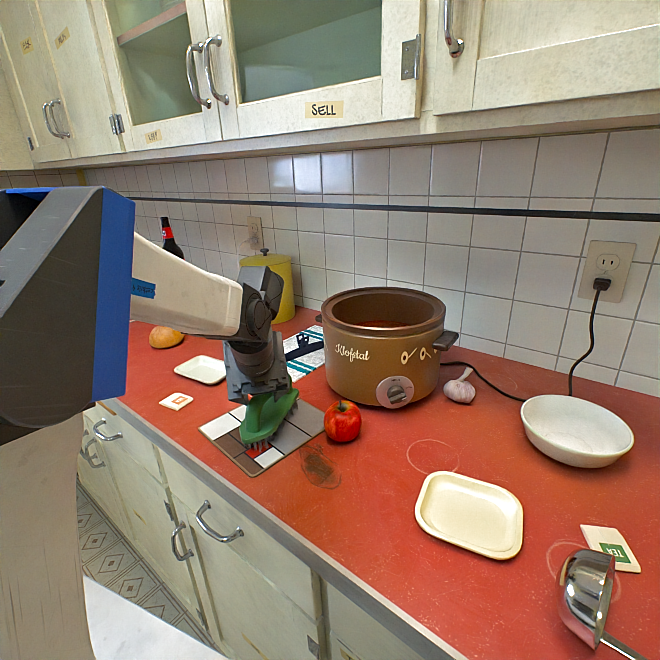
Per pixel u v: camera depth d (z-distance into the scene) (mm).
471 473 564
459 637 371
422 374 684
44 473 186
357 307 832
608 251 691
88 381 190
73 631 213
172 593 1304
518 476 556
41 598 193
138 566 1399
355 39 856
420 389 696
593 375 781
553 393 748
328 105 608
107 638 393
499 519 488
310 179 1069
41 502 189
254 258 1101
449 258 891
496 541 460
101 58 982
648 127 614
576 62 405
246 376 554
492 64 453
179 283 296
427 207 881
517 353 865
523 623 380
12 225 208
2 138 1526
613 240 685
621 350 735
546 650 358
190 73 733
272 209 1204
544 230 749
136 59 1019
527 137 714
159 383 842
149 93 1063
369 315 848
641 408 693
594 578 338
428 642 372
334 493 540
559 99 425
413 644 391
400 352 647
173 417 723
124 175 1727
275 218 1209
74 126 1213
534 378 801
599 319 741
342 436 615
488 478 554
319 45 916
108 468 1166
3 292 154
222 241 1428
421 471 572
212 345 1015
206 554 851
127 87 1018
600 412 612
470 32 456
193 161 1375
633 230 663
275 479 568
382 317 850
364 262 1049
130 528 1273
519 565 434
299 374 846
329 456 609
